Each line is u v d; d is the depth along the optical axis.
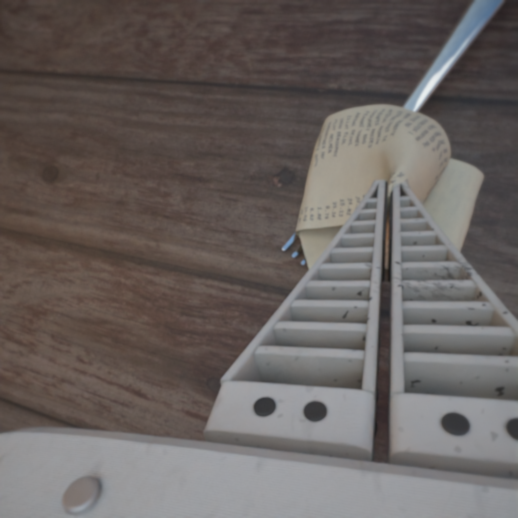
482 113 0.202
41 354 0.272
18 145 0.286
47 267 0.274
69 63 0.276
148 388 0.248
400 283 0.102
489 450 0.064
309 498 0.055
